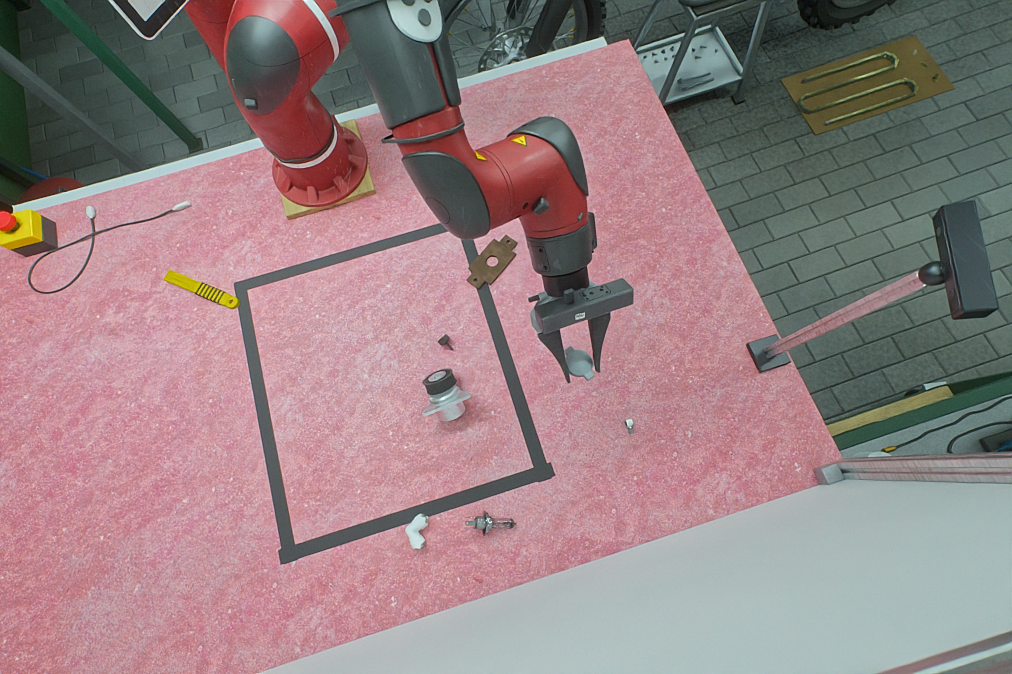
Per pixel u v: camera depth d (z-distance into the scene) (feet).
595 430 2.751
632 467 2.686
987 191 5.966
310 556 2.637
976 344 5.452
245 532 2.687
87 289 3.148
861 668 0.944
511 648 1.649
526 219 1.796
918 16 6.703
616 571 2.198
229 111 6.835
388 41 1.247
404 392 2.863
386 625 2.526
